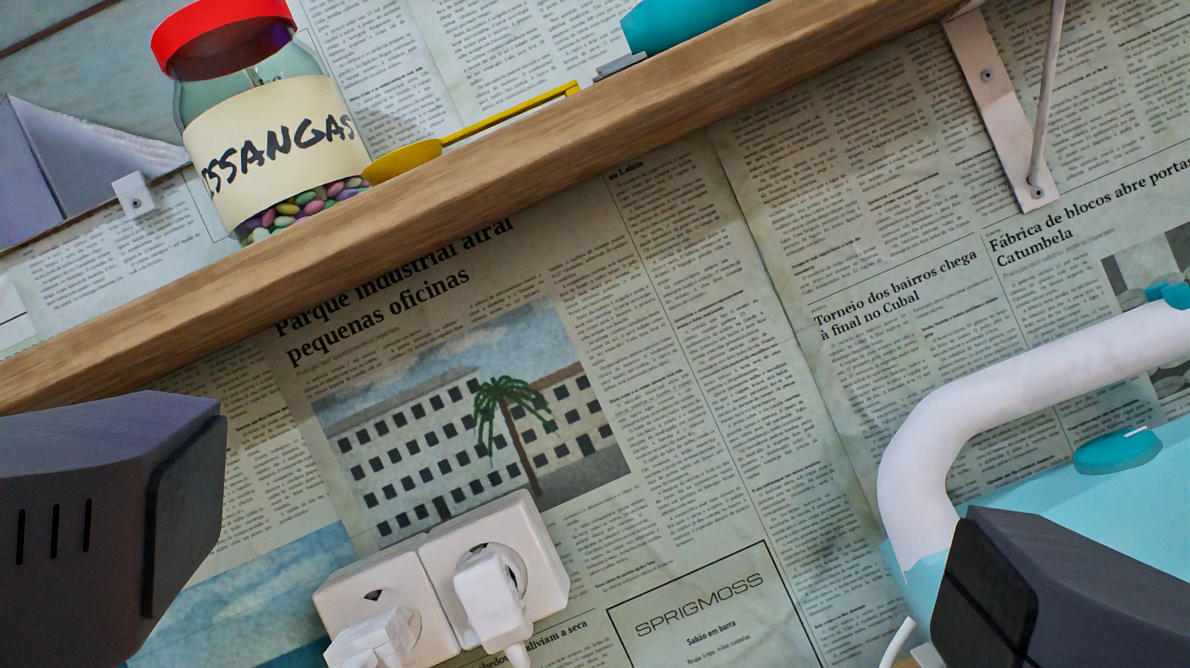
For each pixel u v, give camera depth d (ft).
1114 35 1.805
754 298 1.862
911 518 1.597
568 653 1.916
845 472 1.876
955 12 1.731
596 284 1.868
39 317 1.911
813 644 1.894
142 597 0.312
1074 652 0.300
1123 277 1.832
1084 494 1.559
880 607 1.888
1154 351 1.577
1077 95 1.812
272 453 1.914
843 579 1.888
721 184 1.851
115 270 1.899
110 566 0.296
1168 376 1.841
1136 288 1.833
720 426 1.878
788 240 1.847
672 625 1.902
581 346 1.875
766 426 1.876
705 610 1.898
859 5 1.280
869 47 1.750
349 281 1.709
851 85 1.828
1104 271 1.833
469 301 1.876
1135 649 0.287
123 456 0.293
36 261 1.904
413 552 1.789
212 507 0.359
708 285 1.863
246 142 1.502
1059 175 1.825
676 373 1.874
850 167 1.836
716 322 1.867
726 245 1.858
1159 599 0.303
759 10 1.286
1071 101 1.814
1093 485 1.570
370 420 1.902
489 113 1.855
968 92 1.821
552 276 1.870
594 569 1.901
